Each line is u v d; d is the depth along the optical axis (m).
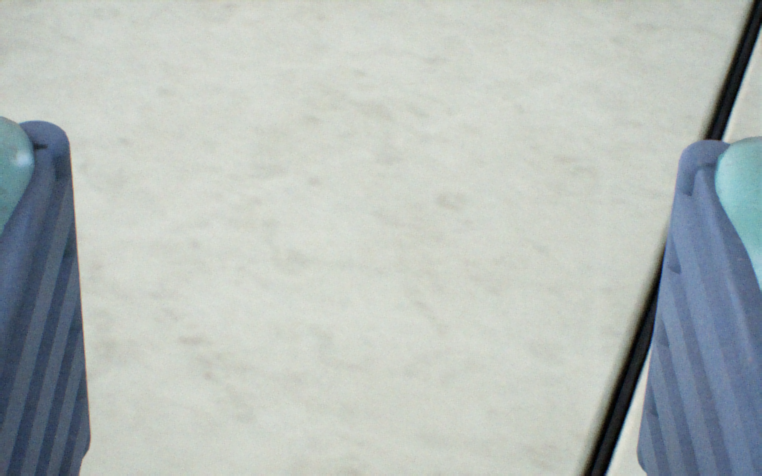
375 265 0.273
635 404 0.258
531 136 0.304
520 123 0.307
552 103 0.313
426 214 0.284
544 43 0.328
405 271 0.272
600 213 0.291
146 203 0.276
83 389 0.122
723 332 0.103
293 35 0.318
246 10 0.322
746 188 0.108
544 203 0.290
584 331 0.268
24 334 0.100
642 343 0.300
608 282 0.277
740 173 0.109
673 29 0.338
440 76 0.314
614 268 0.280
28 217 0.105
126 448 0.237
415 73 0.314
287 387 0.250
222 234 0.273
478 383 0.256
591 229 0.287
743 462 0.096
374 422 0.247
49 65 0.300
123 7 0.317
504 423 0.250
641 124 0.312
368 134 0.298
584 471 0.247
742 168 0.110
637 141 0.308
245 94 0.302
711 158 0.113
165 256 0.267
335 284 0.268
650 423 0.122
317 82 0.308
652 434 0.121
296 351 0.256
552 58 0.324
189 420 0.242
